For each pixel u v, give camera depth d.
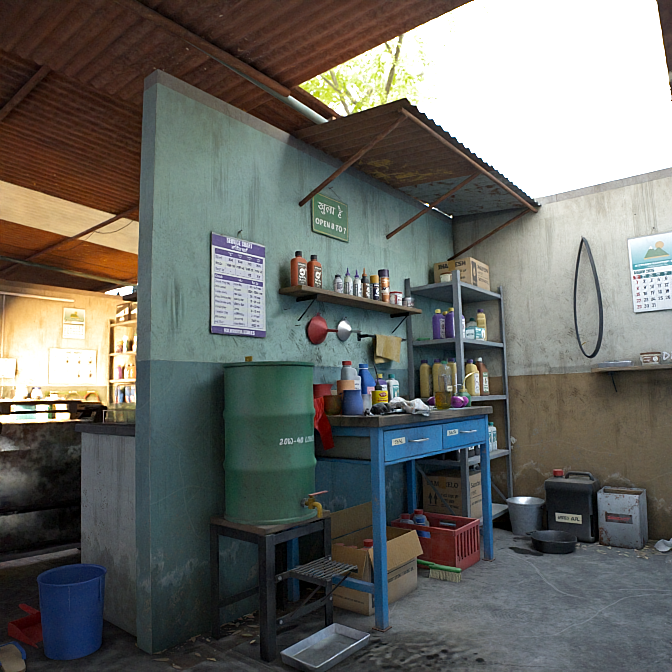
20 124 3.120
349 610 2.177
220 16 2.146
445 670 1.667
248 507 1.872
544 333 3.461
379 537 2.012
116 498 2.082
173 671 1.691
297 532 1.918
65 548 2.714
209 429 2.087
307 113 2.851
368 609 2.117
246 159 2.365
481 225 3.796
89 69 2.493
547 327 3.451
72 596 1.770
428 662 1.724
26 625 1.999
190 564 1.962
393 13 2.165
